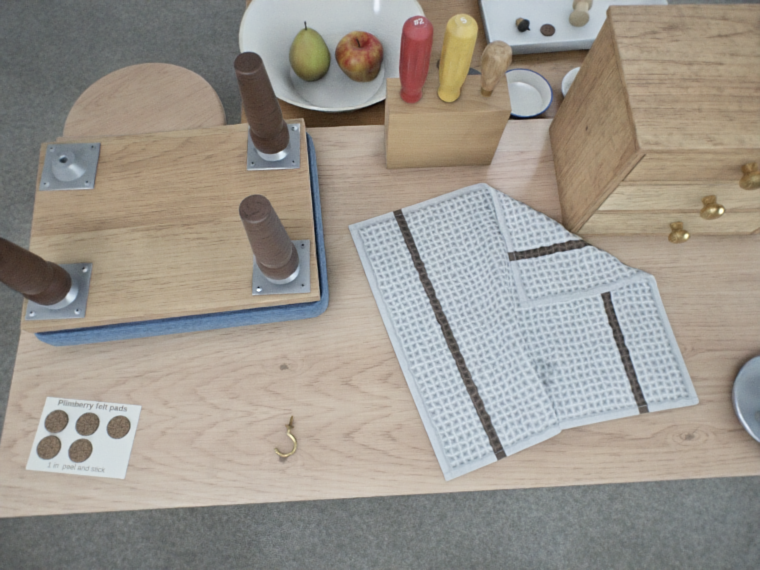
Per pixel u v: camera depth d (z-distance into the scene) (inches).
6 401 53.98
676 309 24.29
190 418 22.41
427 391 22.78
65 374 22.99
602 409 22.59
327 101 31.51
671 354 23.44
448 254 24.97
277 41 31.49
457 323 23.82
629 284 24.54
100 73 68.17
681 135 18.19
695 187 21.08
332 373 23.12
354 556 49.48
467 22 19.10
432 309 24.03
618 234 25.31
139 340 23.53
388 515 50.71
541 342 23.55
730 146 18.06
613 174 20.33
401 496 51.30
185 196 22.93
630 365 23.25
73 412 22.41
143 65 43.16
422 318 23.88
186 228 22.41
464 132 24.00
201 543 49.72
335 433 22.26
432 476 21.72
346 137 27.28
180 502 21.29
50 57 68.96
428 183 26.41
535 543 50.01
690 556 49.77
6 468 21.66
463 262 24.83
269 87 19.83
